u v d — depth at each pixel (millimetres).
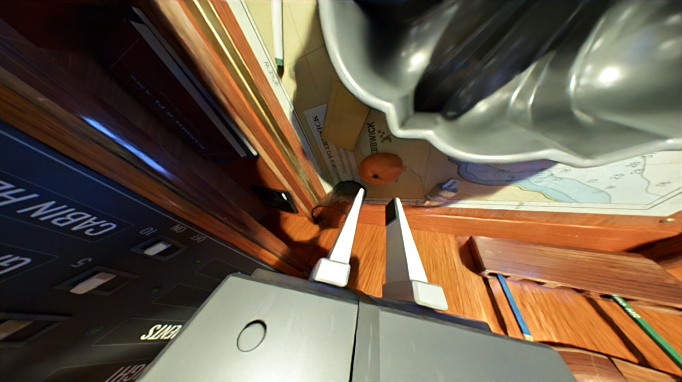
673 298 139
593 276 166
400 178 222
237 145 266
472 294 198
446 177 197
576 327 155
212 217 136
